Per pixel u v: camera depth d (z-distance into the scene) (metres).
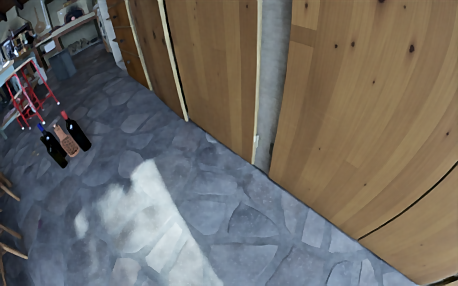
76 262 0.484
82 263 0.487
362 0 0.175
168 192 0.720
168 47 0.660
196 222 0.632
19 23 1.610
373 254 0.466
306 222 0.600
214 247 0.567
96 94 1.396
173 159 0.835
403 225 0.311
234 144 0.768
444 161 0.176
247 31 0.390
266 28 0.369
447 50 0.101
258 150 0.697
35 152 0.945
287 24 0.326
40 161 0.877
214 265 0.524
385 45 0.193
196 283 0.482
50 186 0.737
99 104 1.258
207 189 0.723
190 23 0.511
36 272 0.387
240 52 0.450
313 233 0.568
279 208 0.651
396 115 0.240
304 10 0.263
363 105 0.289
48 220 0.593
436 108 0.164
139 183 0.754
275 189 0.706
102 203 0.683
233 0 0.353
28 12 1.811
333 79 0.311
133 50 1.051
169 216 0.649
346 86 0.297
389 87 0.227
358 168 0.371
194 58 0.616
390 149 0.280
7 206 0.594
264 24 0.365
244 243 0.572
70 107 1.319
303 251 0.530
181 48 0.636
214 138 0.910
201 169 0.792
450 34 0.081
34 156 0.915
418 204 0.257
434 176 0.205
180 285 0.476
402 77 0.198
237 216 0.641
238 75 0.510
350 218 0.473
